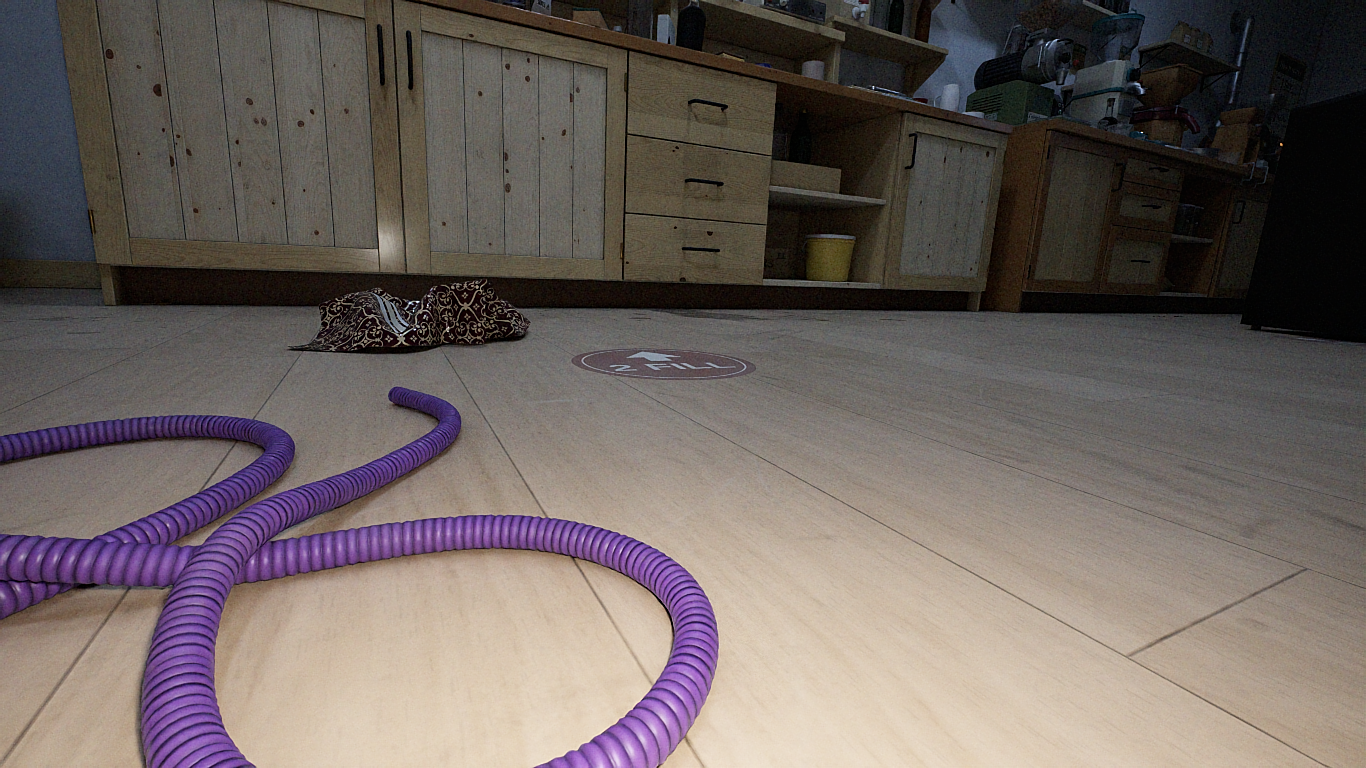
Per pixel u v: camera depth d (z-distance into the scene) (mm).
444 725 195
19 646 222
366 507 356
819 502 396
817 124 2509
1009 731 204
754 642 245
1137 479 474
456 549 311
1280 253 2214
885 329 1632
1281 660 250
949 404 717
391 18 1442
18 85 1591
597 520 353
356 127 1459
